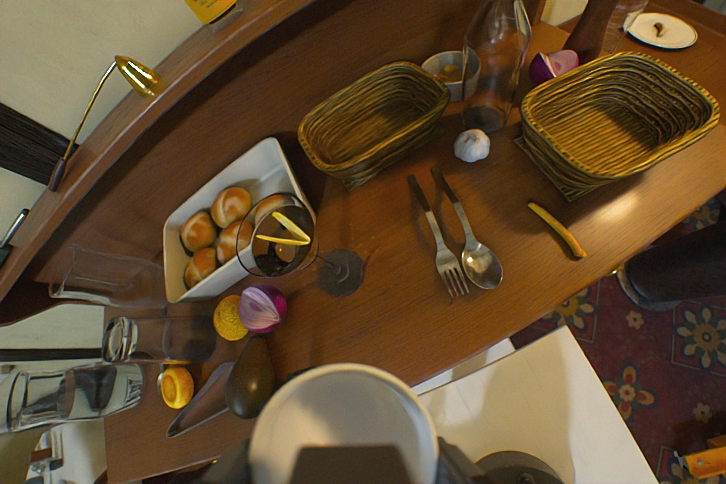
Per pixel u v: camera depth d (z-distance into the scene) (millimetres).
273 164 438
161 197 401
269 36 276
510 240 281
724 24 334
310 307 339
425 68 384
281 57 306
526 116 249
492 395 360
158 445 344
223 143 378
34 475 671
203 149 369
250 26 185
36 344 603
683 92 201
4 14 151
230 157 407
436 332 276
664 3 411
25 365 663
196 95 296
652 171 241
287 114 389
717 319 678
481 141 296
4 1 145
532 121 244
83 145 263
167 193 401
